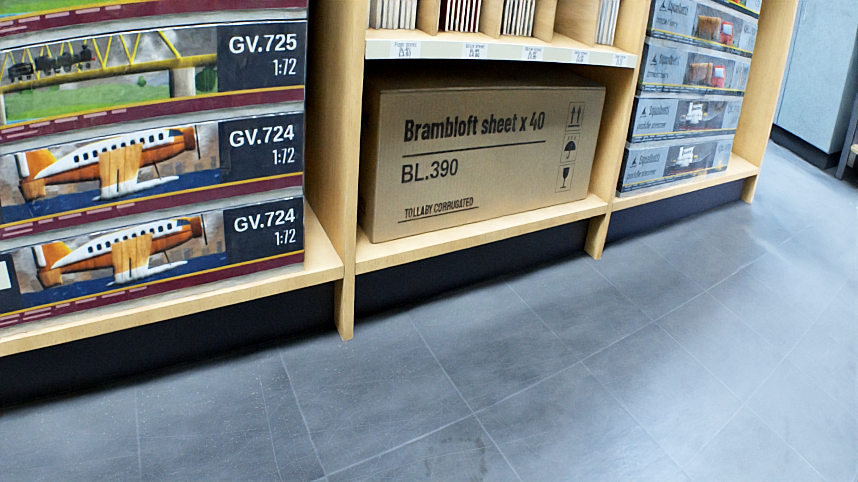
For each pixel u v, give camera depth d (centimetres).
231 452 56.0
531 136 86.8
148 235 53.7
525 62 98.4
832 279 118.3
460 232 83.1
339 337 76.2
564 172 95.1
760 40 141.8
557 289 95.7
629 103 94.7
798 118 225.2
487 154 82.6
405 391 69.5
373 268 73.9
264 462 56.0
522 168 88.3
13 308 45.6
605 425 68.9
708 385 78.0
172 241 55.7
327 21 67.2
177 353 64.4
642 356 82.5
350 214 68.5
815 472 62.9
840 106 204.6
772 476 62.4
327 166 72.8
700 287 104.1
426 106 72.8
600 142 102.0
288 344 73.0
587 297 94.9
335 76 66.3
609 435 67.5
